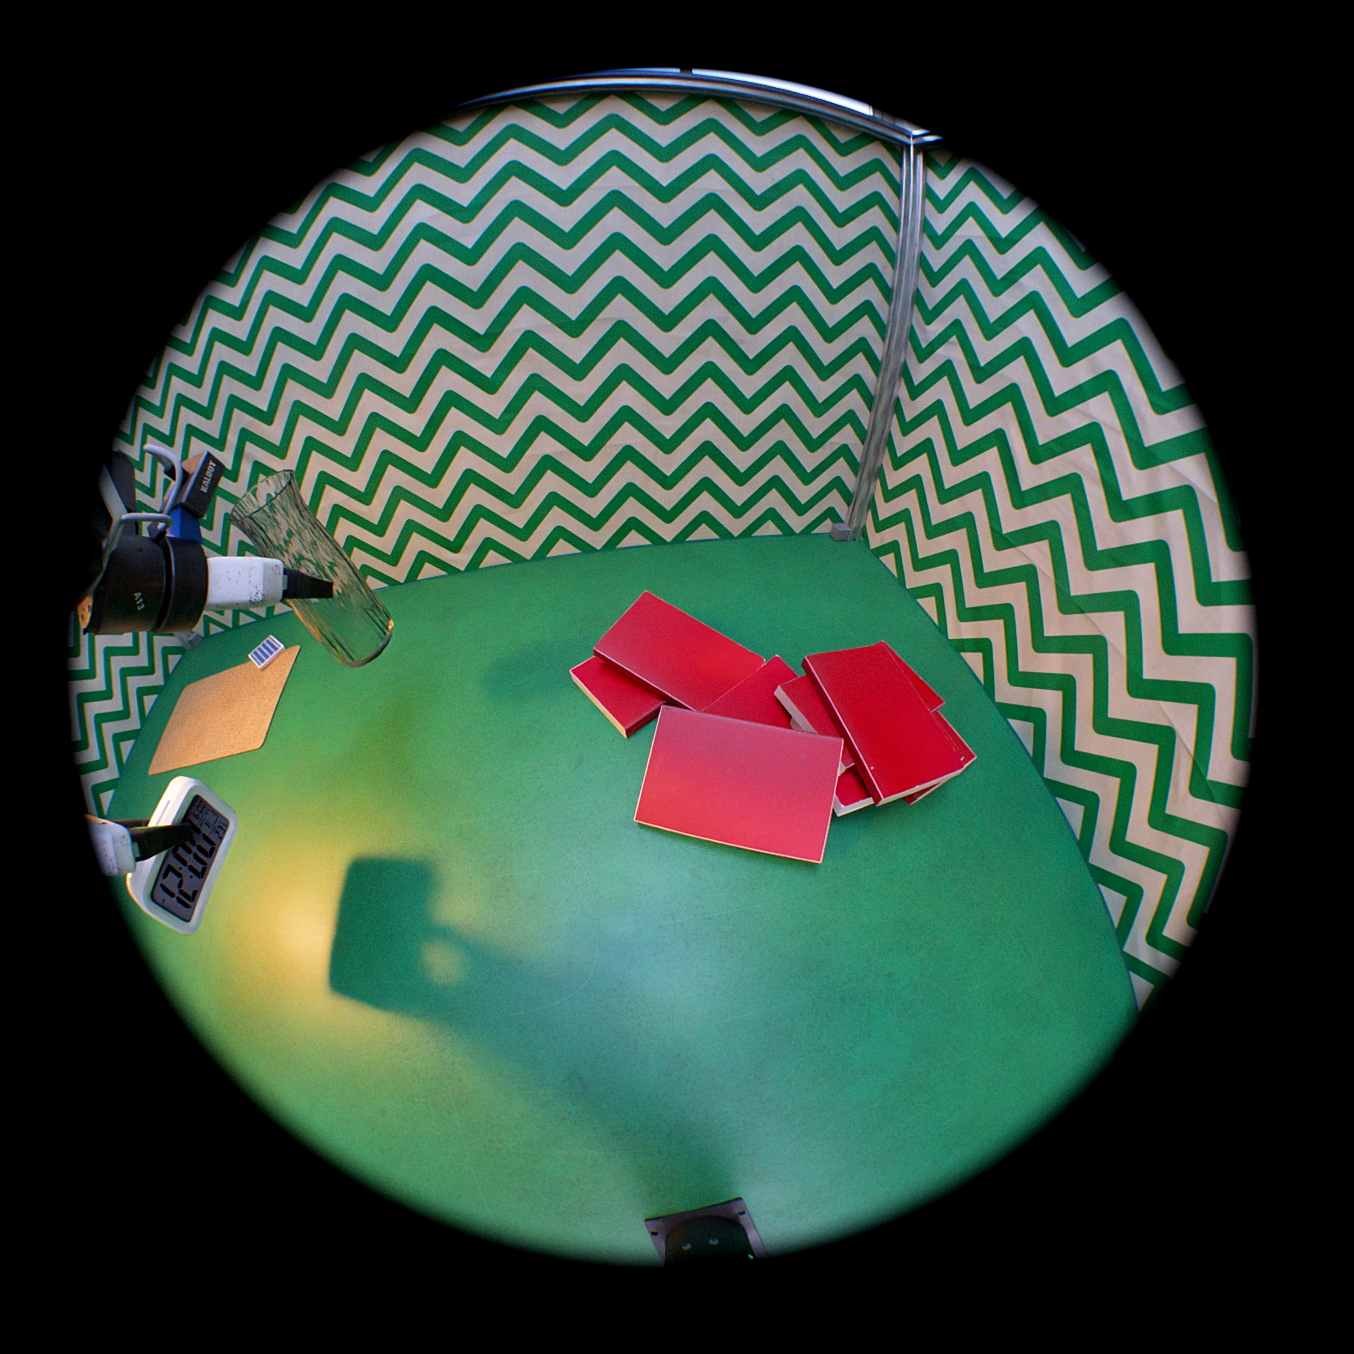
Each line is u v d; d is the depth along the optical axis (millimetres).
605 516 667
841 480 674
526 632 573
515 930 310
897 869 336
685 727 389
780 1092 212
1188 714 180
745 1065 231
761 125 221
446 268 333
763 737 371
